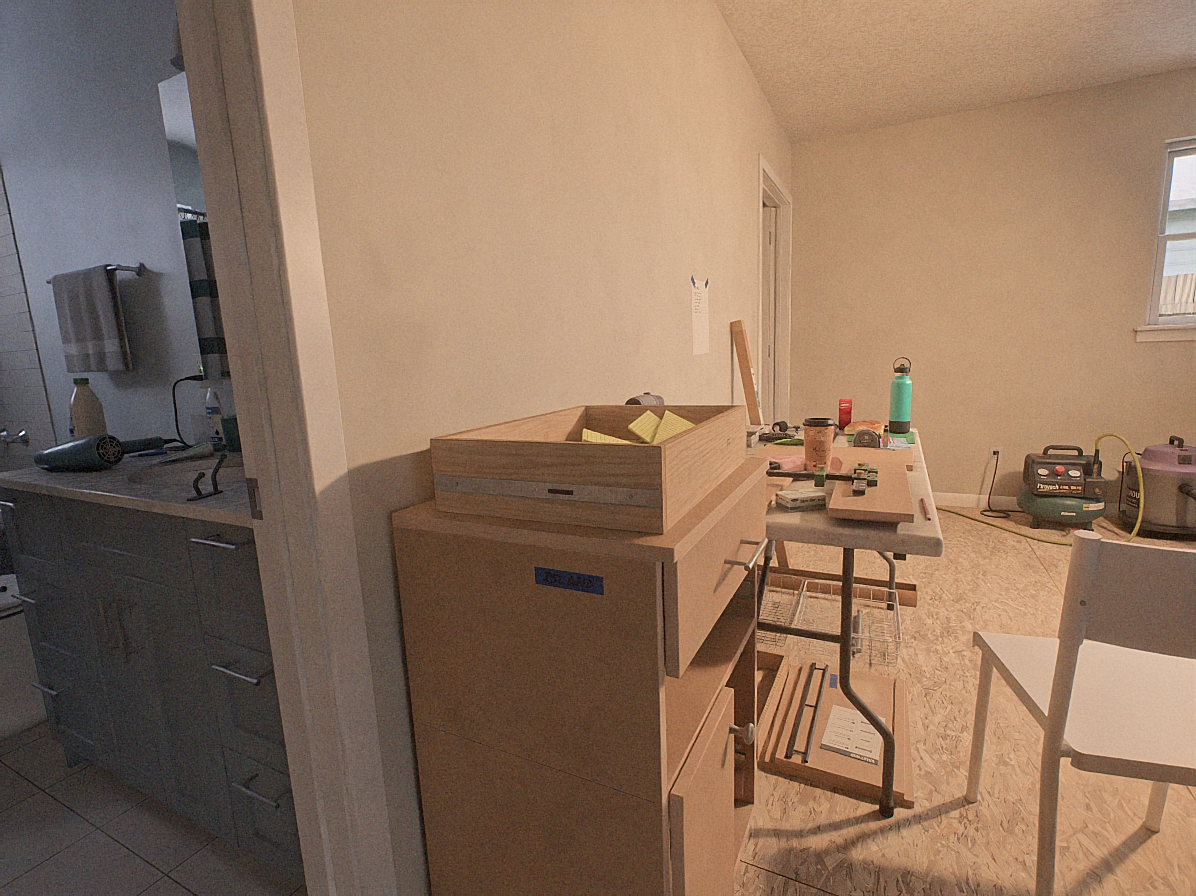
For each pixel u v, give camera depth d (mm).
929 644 2106
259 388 748
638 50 1642
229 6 668
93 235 2036
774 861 1247
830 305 3974
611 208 1529
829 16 2393
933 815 1350
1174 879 1167
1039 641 1236
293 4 720
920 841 1281
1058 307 3416
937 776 1469
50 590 1441
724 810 926
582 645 735
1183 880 1164
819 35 2538
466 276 1028
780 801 1411
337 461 787
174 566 1141
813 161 3872
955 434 3765
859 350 3939
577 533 721
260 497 785
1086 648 1202
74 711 1525
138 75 1765
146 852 1342
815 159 3865
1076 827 1300
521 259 1175
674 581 680
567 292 1343
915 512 1220
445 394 992
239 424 797
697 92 2118
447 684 862
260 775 1126
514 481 783
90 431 1576
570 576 725
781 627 1395
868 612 2375
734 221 2660
